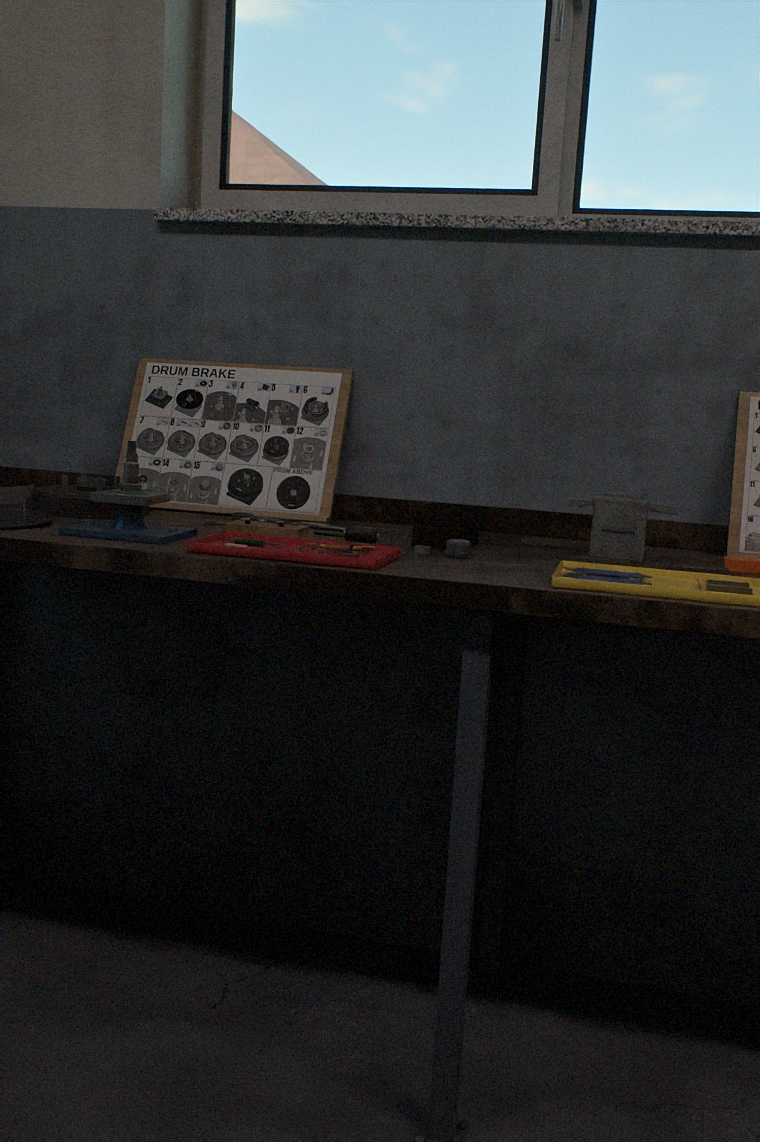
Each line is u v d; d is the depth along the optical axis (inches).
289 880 95.05
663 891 87.61
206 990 84.59
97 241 91.36
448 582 62.09
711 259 80.56
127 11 88.19
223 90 93.26
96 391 93.16
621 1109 73.25
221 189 94.44
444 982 67.07
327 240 86.91
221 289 89.45
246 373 89.09
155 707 95.82
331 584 63.70
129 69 88.78
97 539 69.45
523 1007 84.92
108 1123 68.79
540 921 90.31
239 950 90.91
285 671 92.57
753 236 79.00
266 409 87.96
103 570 66.95
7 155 92.19
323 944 92.74
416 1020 82.26
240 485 86.78
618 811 87.59
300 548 67.73
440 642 89.13
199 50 94.35
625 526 73.83
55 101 90.59
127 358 92.12
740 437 80.14
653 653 85.31
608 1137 70.35
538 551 76.57
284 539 71.37
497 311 84.60
